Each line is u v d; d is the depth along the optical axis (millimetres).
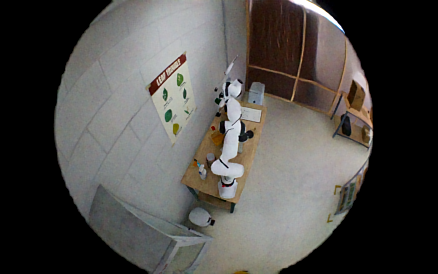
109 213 487
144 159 955
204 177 1493
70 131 391
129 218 488
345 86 3764
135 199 907
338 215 1489
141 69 742
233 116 1257
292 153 2554
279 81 3210
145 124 899
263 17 2265
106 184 643
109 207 508
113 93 612
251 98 2752
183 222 1927
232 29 1842
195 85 1371
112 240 379
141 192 968
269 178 2329
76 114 418
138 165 905
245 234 1798
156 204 1187
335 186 1954
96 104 527
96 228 391
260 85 2827
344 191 1637
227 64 1962
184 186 1691
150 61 785
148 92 852
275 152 2610
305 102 3320
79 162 454
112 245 349
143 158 943
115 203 527
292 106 3261
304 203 1942
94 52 414
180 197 1652
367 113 1839
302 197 2019
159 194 1212
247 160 1639
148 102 877
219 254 1608
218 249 1670
